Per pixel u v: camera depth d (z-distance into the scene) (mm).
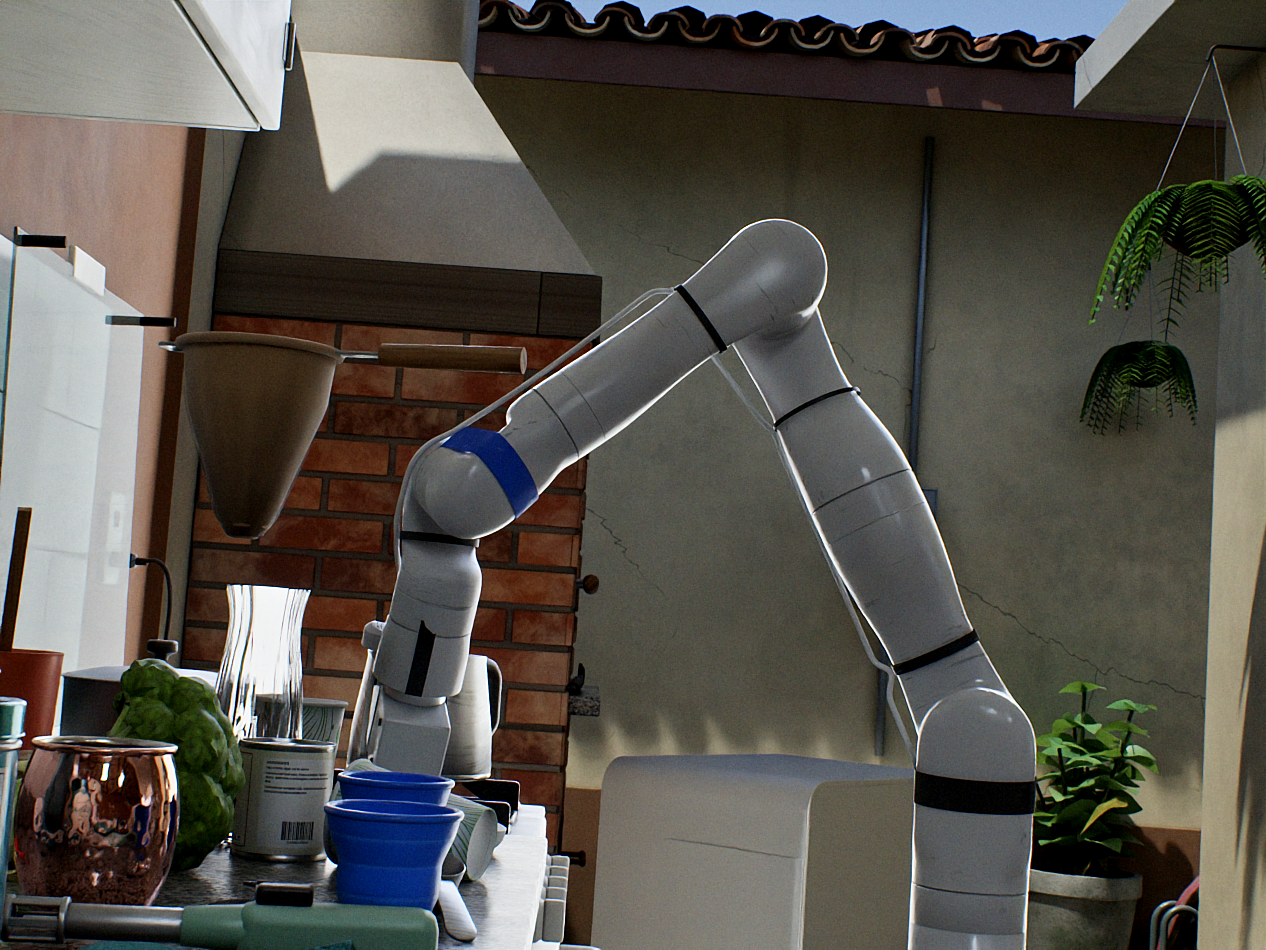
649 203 6214
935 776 1444
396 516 1517
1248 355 3928
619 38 5833
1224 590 3975
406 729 1478
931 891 1446
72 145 2086
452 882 1151
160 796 1086
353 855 1022
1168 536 6132
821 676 6062
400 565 1518
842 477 1498
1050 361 6185
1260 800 3680
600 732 6030
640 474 6119
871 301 6194
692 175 6226
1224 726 3916
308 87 3109
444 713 1514
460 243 2913
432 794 1223
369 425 2858
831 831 2604
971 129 6262
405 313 2876
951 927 1431
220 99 1588
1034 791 1440
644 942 2698
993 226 6229
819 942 2577
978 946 1425
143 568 2552
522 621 2832
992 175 6247
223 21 1424
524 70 5688
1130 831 6018
